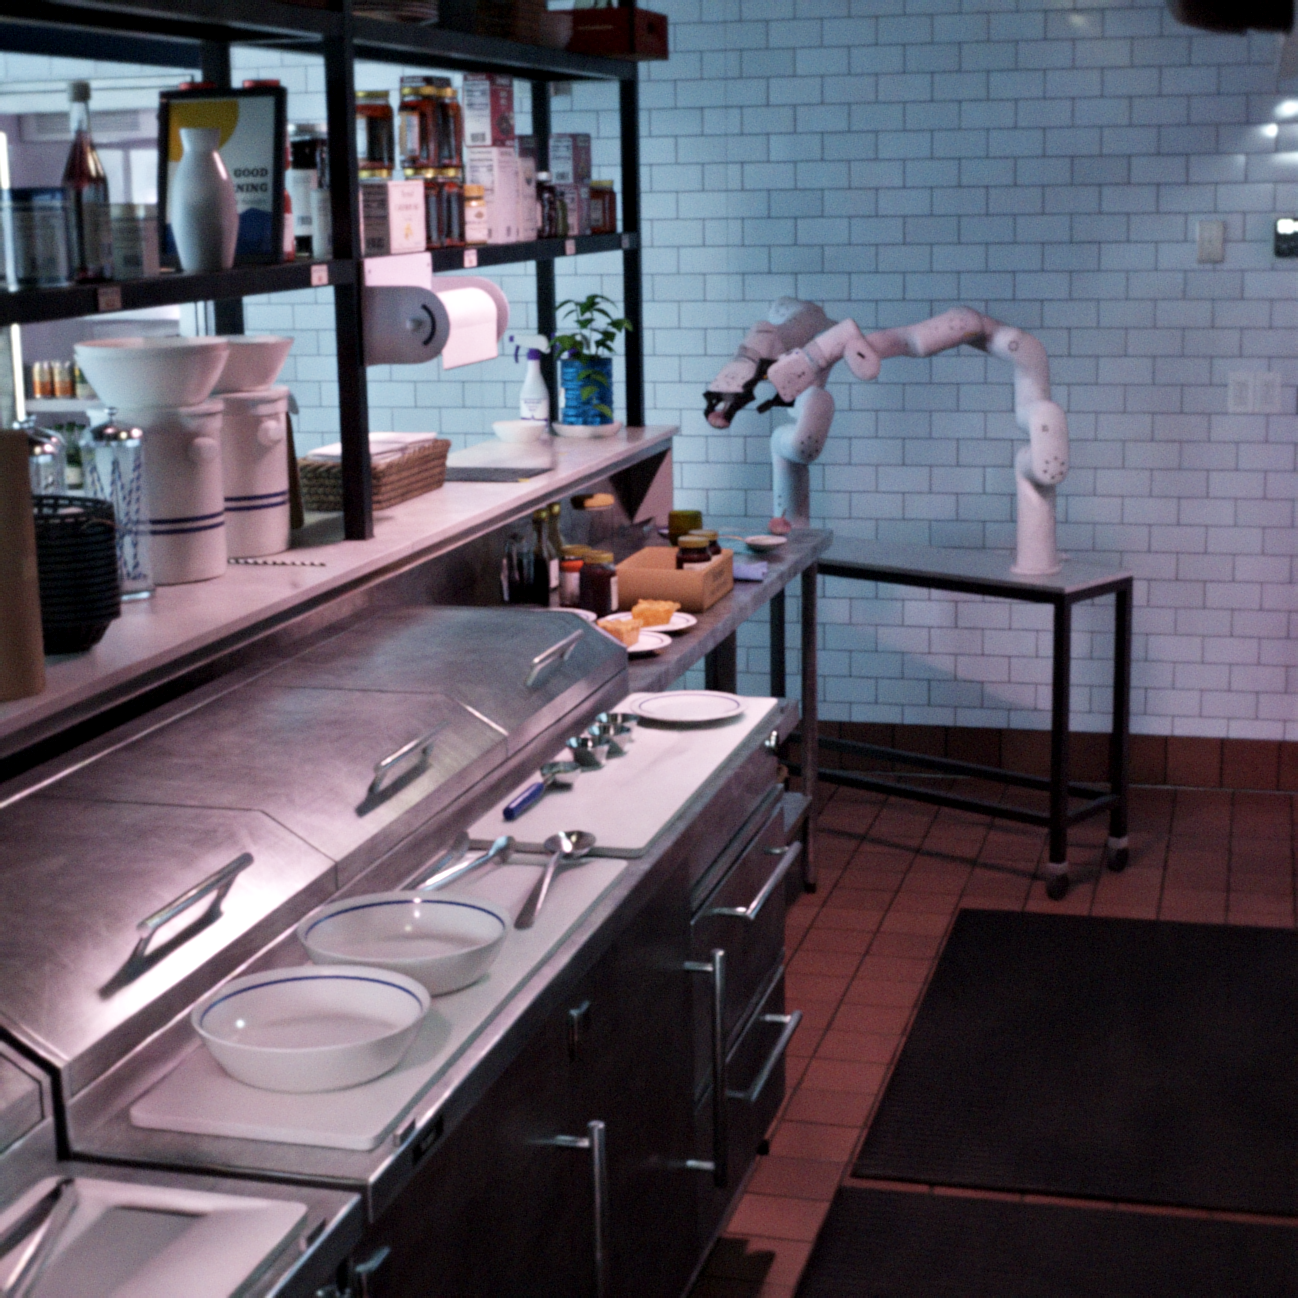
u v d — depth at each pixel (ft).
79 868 7.534
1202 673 20.884
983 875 18.622
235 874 7.432
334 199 12.125
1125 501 20.753
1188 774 21.109
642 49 16.586
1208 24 5.549
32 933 6.877
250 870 7.785
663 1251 9.618
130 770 8.806
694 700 11.337
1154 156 20.070
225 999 6.958
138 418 10.973
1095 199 20.280
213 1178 6.126
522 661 10.884
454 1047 6.922
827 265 21.041
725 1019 9.809
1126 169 20.157
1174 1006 15.495
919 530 21.317
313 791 8.550
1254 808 20.393
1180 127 19.961
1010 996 15.759
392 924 7.839
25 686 8.739
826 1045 15.025
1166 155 20.041
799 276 21.131
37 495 9.834
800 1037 15.172
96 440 10.556
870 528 21.438
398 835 8.758
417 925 7.844
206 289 10.475
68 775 8.747
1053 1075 14.352
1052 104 20.212
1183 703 20.986
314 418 22.714
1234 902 17.774
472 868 8.571
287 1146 6.325
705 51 20.939
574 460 15.926
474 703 10.120
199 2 10.289
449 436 22.371
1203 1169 12.936
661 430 17.744
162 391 11.001
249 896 7.630
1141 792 21.011
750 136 20.987
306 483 13.644
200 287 10.414
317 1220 5.777
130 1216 5.808
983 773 19.316
